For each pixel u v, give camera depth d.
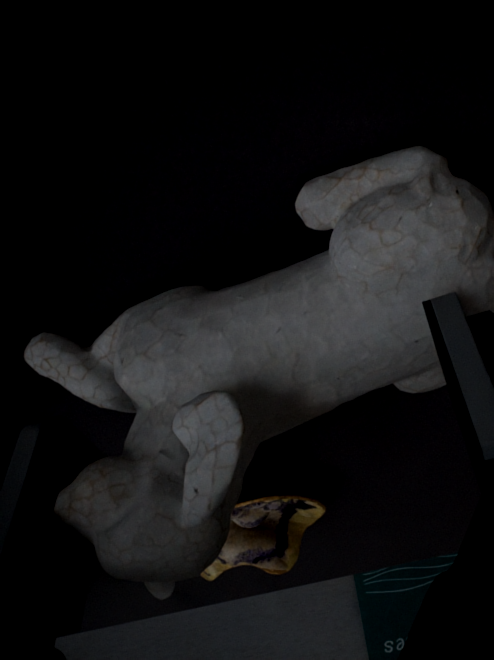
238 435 0.112
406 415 0.201
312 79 0.116
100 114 0.114
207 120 0.118
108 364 0.146
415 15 0.111
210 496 0.110
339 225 0.124
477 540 0.081
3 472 0.125
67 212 0.127
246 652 1.710
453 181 0.123
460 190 0.122
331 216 0.128
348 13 0.109
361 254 0.118
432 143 0.131
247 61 0.112
